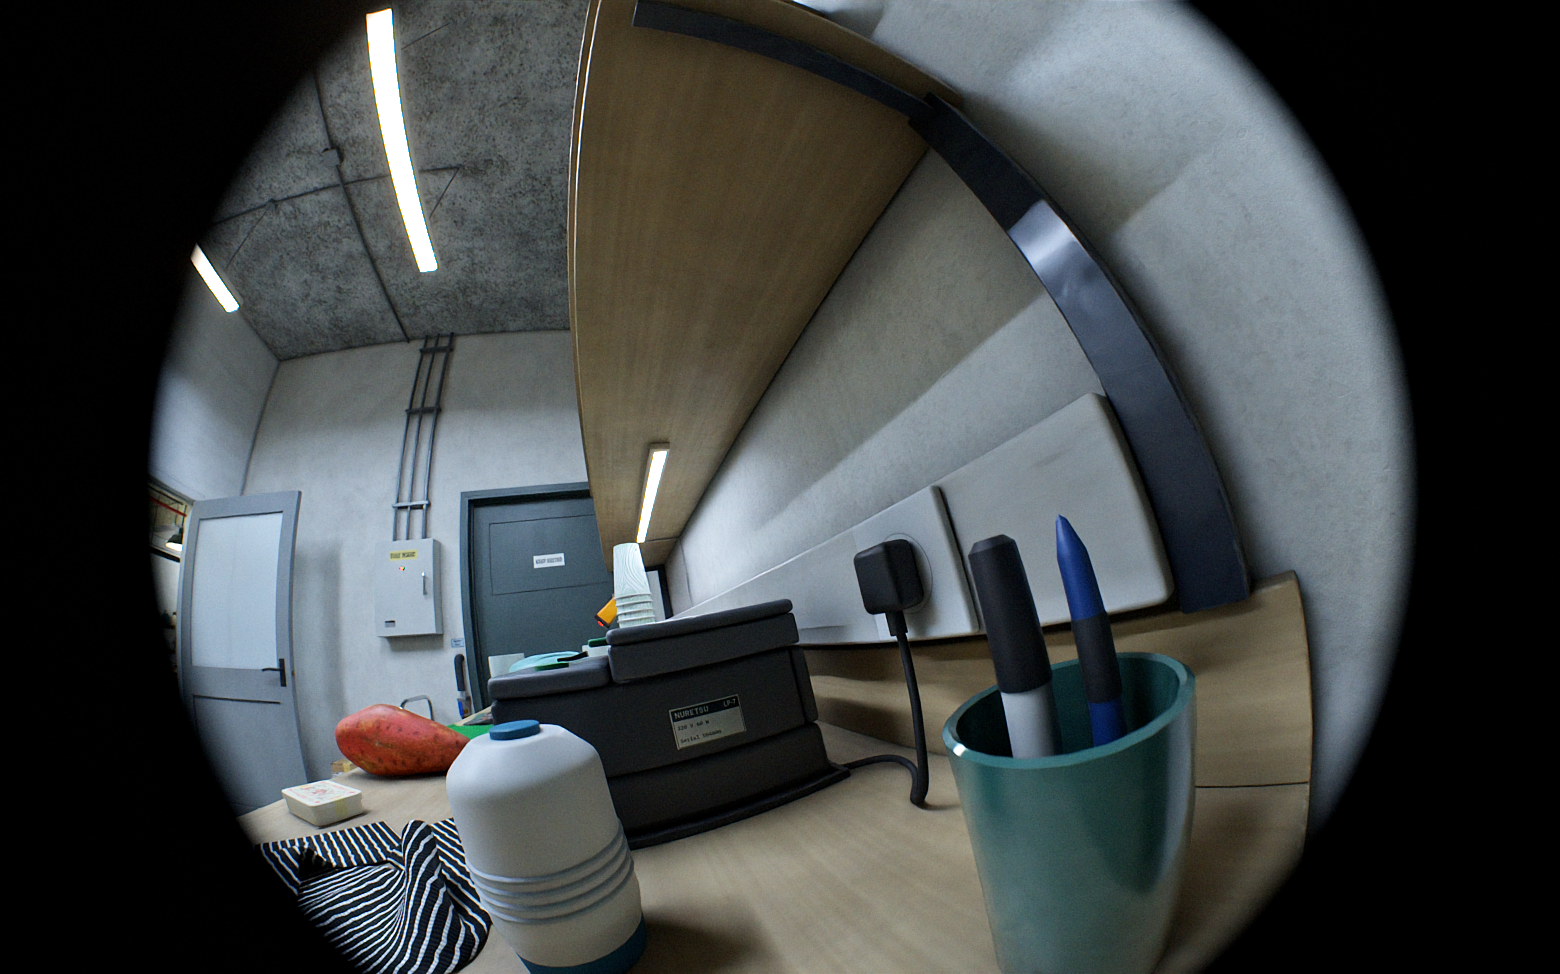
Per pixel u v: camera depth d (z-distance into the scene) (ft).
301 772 2.571
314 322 4.962
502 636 6.402
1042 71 0.420
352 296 5.107
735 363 1.462
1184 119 0.253
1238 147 0.202
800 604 1.242
